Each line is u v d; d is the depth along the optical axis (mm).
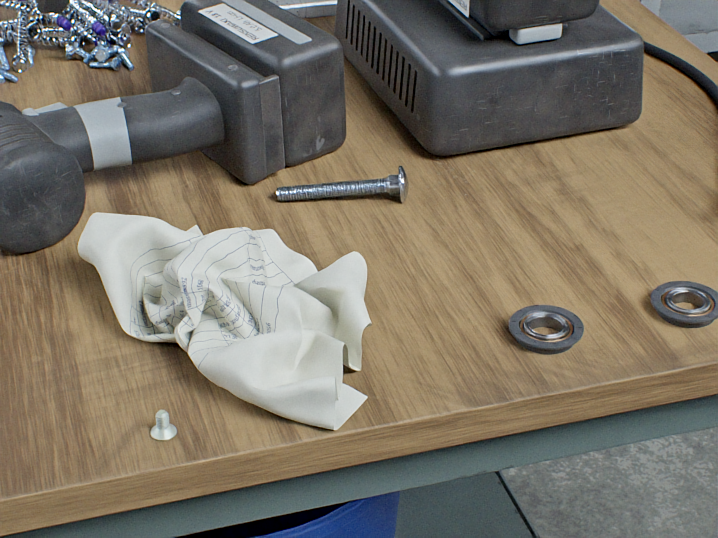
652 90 937
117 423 630
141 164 842
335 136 844
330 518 964
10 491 590
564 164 846
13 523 595
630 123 880
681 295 714
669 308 701
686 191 818
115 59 953
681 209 800
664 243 767
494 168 841
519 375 663
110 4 973
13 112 775
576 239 770
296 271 720
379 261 749
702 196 813
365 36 915
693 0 2686
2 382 655
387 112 906
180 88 809
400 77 865
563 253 758
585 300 718
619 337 690
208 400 644
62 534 633
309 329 668
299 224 782
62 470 602
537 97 842
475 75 819
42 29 932
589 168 842
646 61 978
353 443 630
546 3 817
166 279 674
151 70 860
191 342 647
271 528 1299
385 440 635
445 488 1480
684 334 693
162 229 688
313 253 756
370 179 799
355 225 782
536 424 659
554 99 847
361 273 689
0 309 707
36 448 614
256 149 802
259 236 723
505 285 730
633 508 1787
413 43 845
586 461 1865
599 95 857
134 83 941
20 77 947
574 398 657
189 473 610
